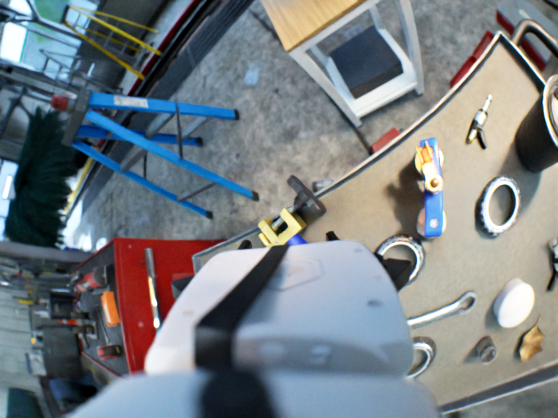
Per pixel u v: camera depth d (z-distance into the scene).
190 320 0.067
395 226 0.231
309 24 0.533
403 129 0.837
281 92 1.519
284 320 0.056
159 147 1.168
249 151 1.604
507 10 0.282
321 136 1.205
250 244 0.196
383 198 0.257
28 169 3.498
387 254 0.226
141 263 0.624
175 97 2.748
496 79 0.137
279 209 1.282
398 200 0.239
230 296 0.065
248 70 1.851
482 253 0.114
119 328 0.493
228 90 1.985
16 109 5.479
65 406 1.239
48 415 1.129
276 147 1.433
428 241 0.188
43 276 2.501
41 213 3.282
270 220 0.364
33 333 3.224
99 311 0.630
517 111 0.103
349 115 0.891
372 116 0.995
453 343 0.080
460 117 0.188
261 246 0.389
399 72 0.741
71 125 1.037
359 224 0.273
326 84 0.707
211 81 2.235
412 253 0.200
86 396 2.453
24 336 3.058
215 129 1.973
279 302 0.068
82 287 0.669
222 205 1.652
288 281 0.085
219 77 2.147
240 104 1.814
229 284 0.091
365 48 0.821
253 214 1.416
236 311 0.054
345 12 0.461
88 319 0.708
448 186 0.187
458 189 0.174
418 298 0.166
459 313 0.102
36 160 3.680
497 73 0.135
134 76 4.542
